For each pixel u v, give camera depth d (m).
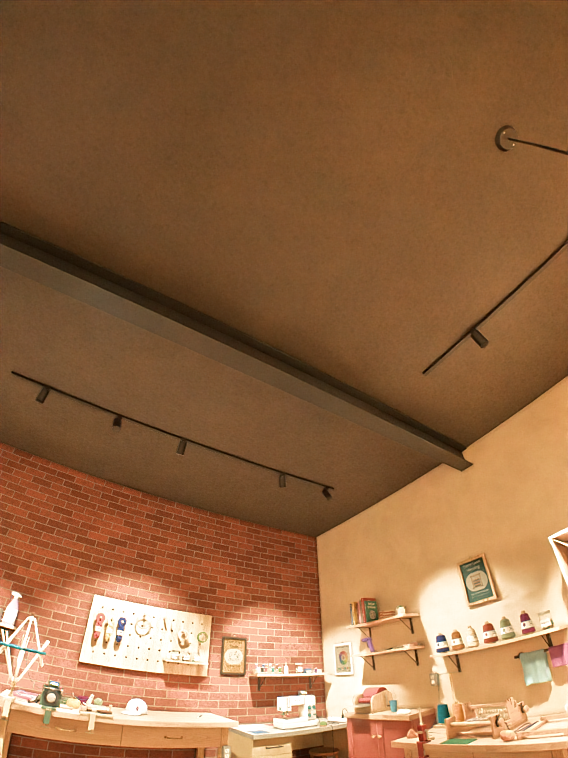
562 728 1.051
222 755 1.871
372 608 3.033
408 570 2.999
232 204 1.472
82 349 2.076
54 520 2.788
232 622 3.162
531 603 1.922
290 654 3.243
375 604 3.084
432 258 1.673
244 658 2.955
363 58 1.012
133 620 2.636
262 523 4.117
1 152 1.152
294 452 2.966
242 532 3.926
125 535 3.122
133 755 1.926
